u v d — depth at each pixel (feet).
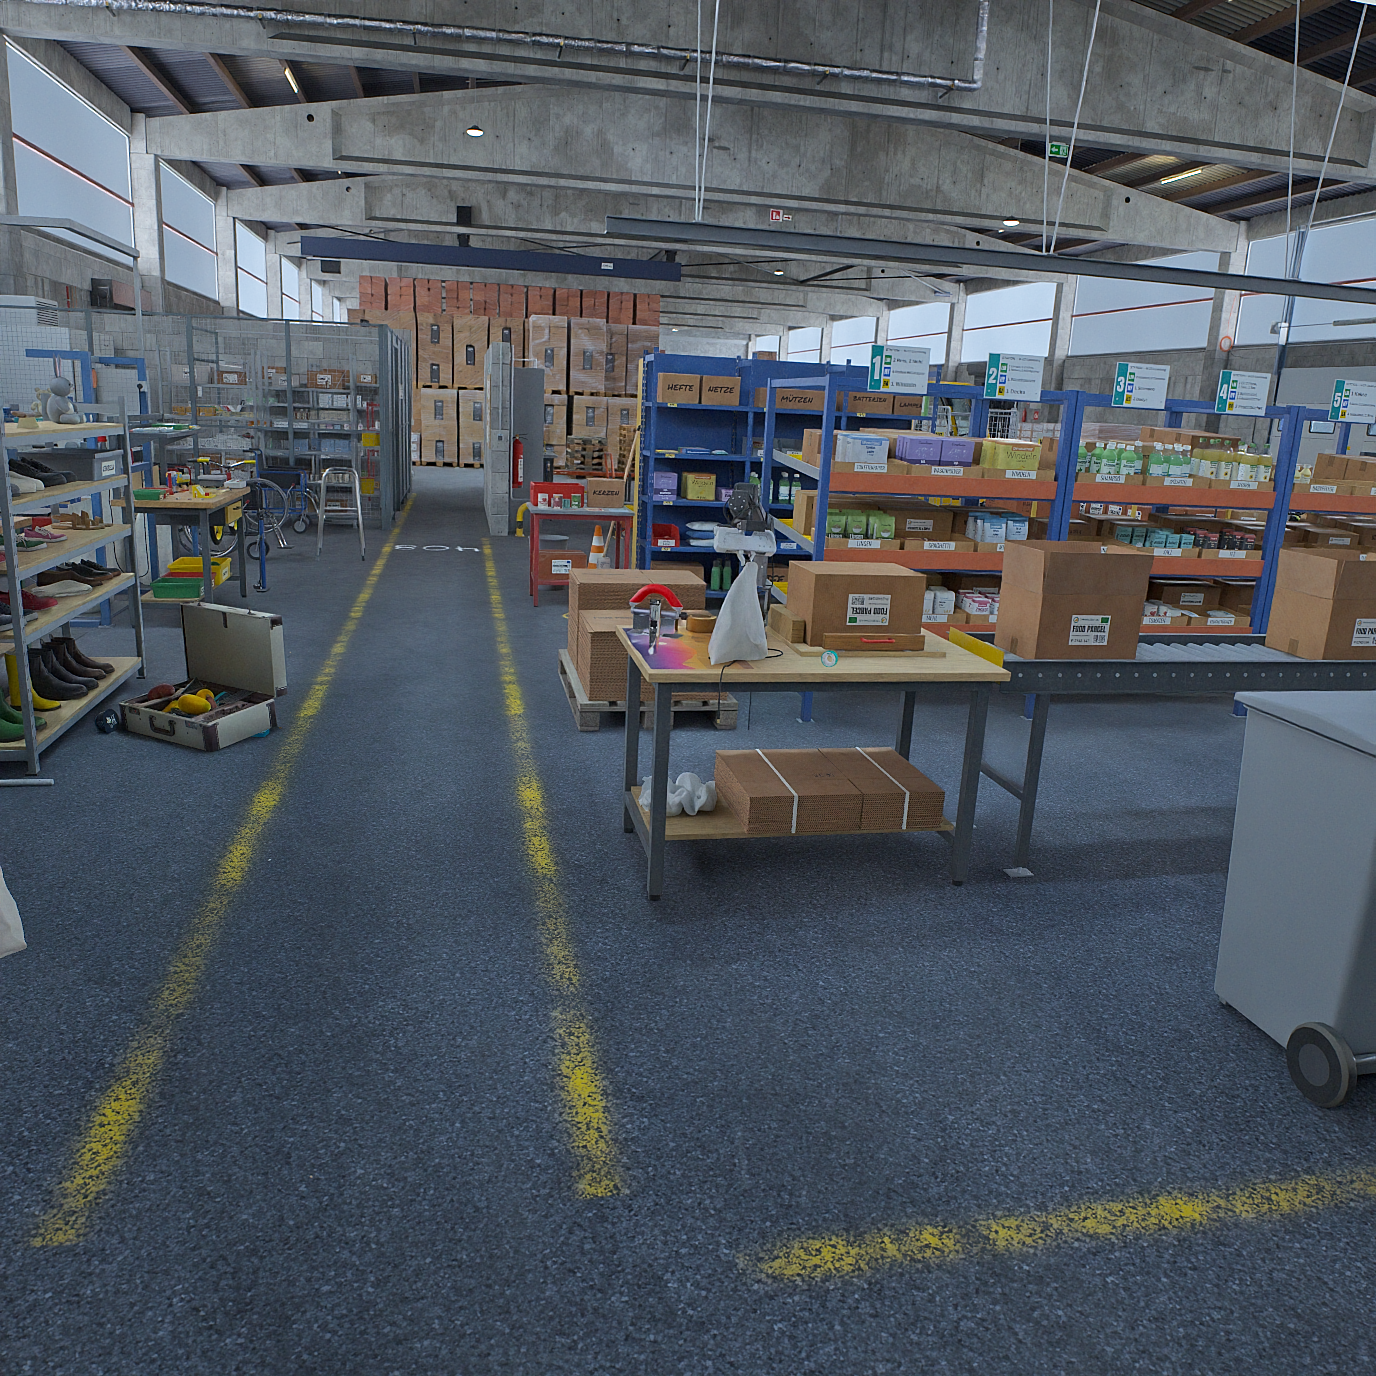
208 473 32.473
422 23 51.980
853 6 57.158
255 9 50.348
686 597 19.348
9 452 38.225
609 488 28.153
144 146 75.948
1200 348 101.096
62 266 62.316
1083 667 12.189
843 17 57.202
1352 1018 8.497
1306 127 63.964
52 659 16.603
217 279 104.305
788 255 114.801
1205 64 61.756
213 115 76.403
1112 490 18.549
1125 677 12.334
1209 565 19.316
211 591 23.189
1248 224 94.209
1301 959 8.841
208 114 76.323
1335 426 84.800
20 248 52.904
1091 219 91.840
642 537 29.101
